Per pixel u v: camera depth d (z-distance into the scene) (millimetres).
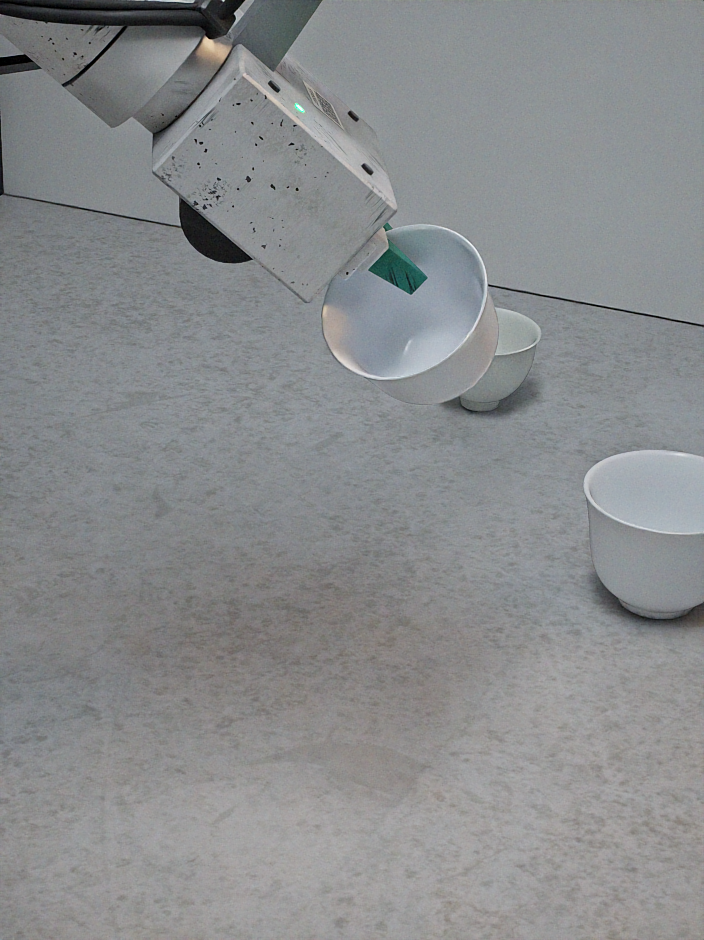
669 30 1462
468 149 1549
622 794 1081
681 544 1169
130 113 966
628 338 1523
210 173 951
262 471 1344
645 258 1538
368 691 1149
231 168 950
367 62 1548
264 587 1232
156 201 1658
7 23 952
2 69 998
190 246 1630
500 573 1253
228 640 1185
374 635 1194
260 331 1512
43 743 1100
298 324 1523
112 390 1429
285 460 1357
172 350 1482
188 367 1461
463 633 1199
